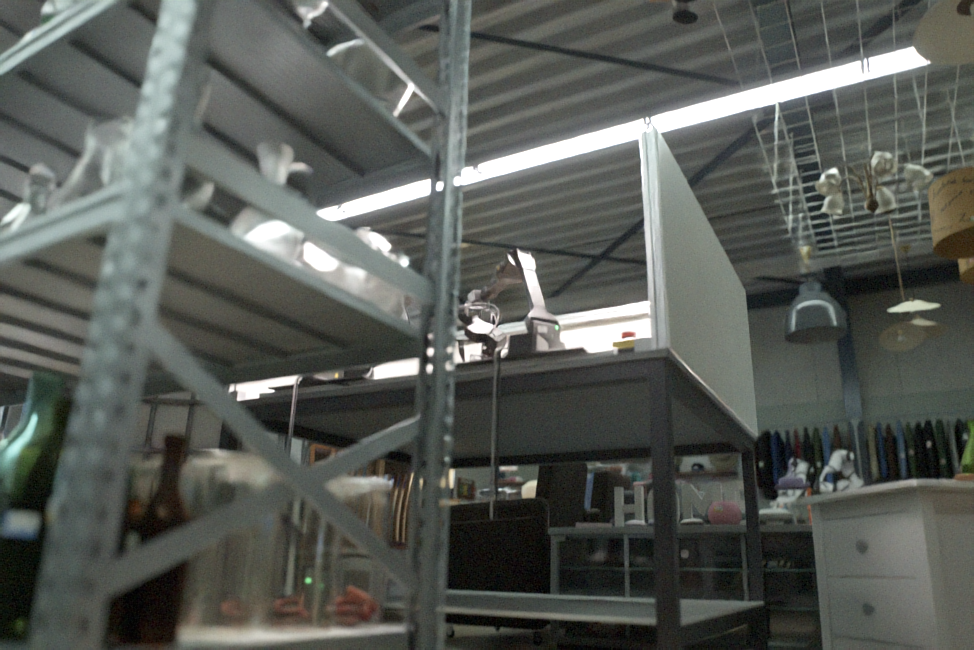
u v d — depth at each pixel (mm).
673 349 1634
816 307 4692
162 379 1596
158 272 735
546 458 2985
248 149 1359
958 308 8571
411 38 5281
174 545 732
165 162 759
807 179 6091
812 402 9003
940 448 7616
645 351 1637
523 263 2139
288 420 2469
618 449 2840
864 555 1913
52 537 644
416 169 1383
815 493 8680
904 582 1759
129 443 680
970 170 3356
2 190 1521
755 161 6719
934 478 7642
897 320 8889
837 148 6390
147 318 716
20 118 1270
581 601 2263
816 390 9149
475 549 3334
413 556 1127
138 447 2841
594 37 5170
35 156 1395
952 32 2563
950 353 8479
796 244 8330
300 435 2552
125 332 679
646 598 2597
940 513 1767
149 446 2864
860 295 9043
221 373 1501
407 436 1125
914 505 1745
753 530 2502
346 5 1116
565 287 9410
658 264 1682
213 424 2926
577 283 9681
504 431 2540
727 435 2287
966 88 5635
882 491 1825
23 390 1899
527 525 3239
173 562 728
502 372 1811
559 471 3384
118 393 677
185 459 2860
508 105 6128
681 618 1522
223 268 1001
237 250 939
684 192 1990
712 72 5562
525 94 6045
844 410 8783
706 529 2717
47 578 634
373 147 1345
